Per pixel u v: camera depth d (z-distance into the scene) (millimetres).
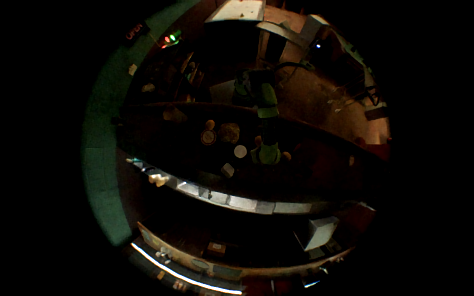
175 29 706
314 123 1390
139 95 747
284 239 1129
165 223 1427
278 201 450
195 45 1354
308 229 706
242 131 457
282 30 563
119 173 675
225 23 807
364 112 1157
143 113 531
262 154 243
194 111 482
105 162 485
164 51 725
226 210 1552
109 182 518
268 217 1475
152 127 516
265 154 228
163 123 505
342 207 601
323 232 574
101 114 378
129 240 554
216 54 1572
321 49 149
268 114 178
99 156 411
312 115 1392
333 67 1011
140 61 576
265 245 1031
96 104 294
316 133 404
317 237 581
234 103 598
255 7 703
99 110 344
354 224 863
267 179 445
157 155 511
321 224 613
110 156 552
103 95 338
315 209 651
